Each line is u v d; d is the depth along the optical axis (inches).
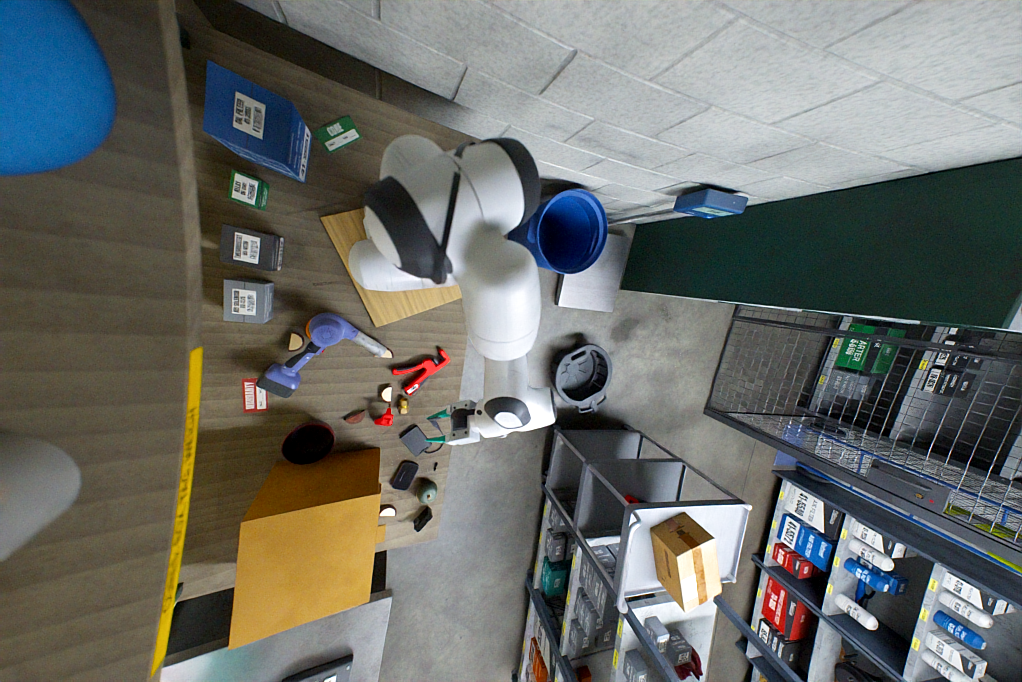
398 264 14.72
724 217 70.39
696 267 74.29
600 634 86.34
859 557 121.68
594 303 89.54
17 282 12.87
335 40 36.22
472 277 14.84
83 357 13.69
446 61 35.05
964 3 25.30
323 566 35.78
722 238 70.12
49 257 12.93
